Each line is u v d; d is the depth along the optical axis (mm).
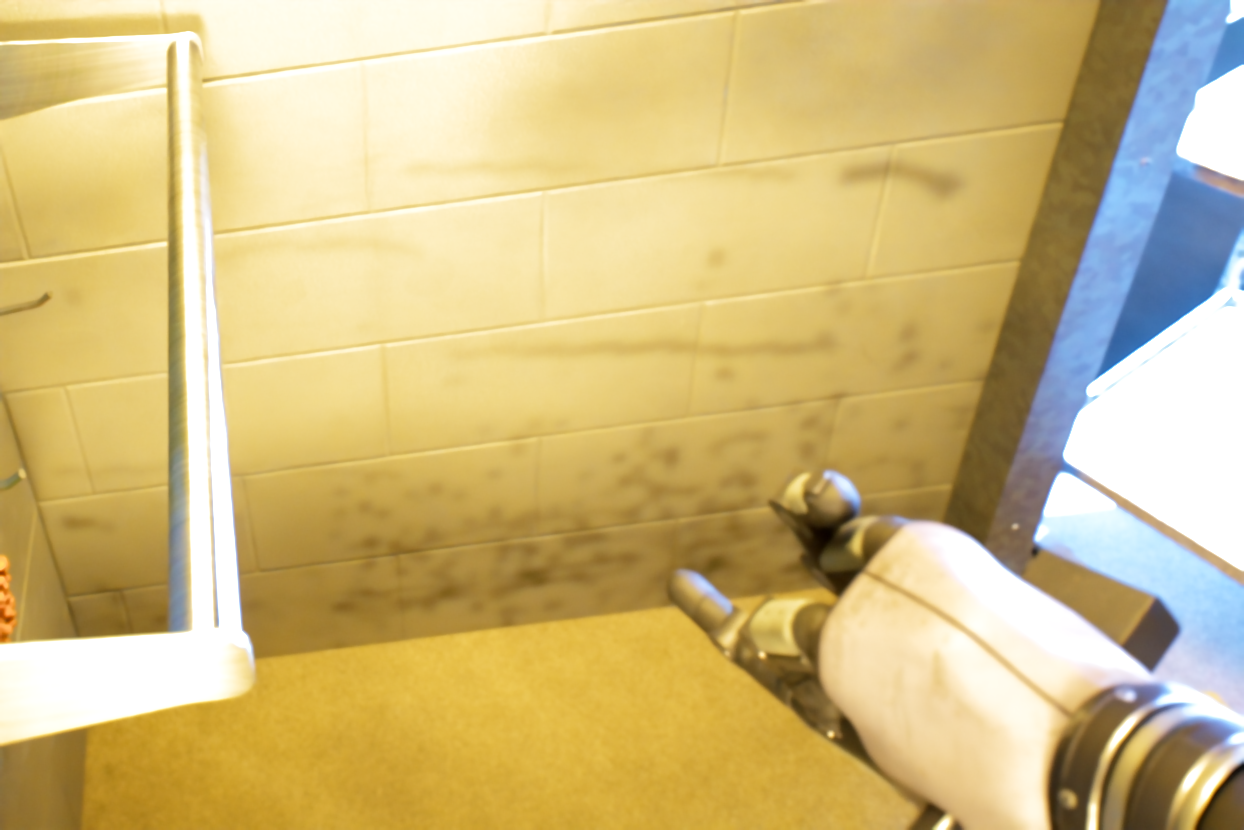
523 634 1466
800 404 1293
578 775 1295
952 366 1273
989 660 259
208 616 411
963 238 1177
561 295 1189
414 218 1126
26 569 1224
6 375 1204
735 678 1375
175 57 880
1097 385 1429
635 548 1408
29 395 1221
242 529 1351
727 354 1245
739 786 1261
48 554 1334
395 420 1271
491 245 1149
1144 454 1341
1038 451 1247
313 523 1352
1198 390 1418
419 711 1390
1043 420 1222
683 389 1270
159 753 1385
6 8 985
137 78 927
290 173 1090
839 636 284
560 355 1233
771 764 1278
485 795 1289
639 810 1252
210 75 1030
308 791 1319
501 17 1015
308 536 1363
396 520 1357
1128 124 1025
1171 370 1453
